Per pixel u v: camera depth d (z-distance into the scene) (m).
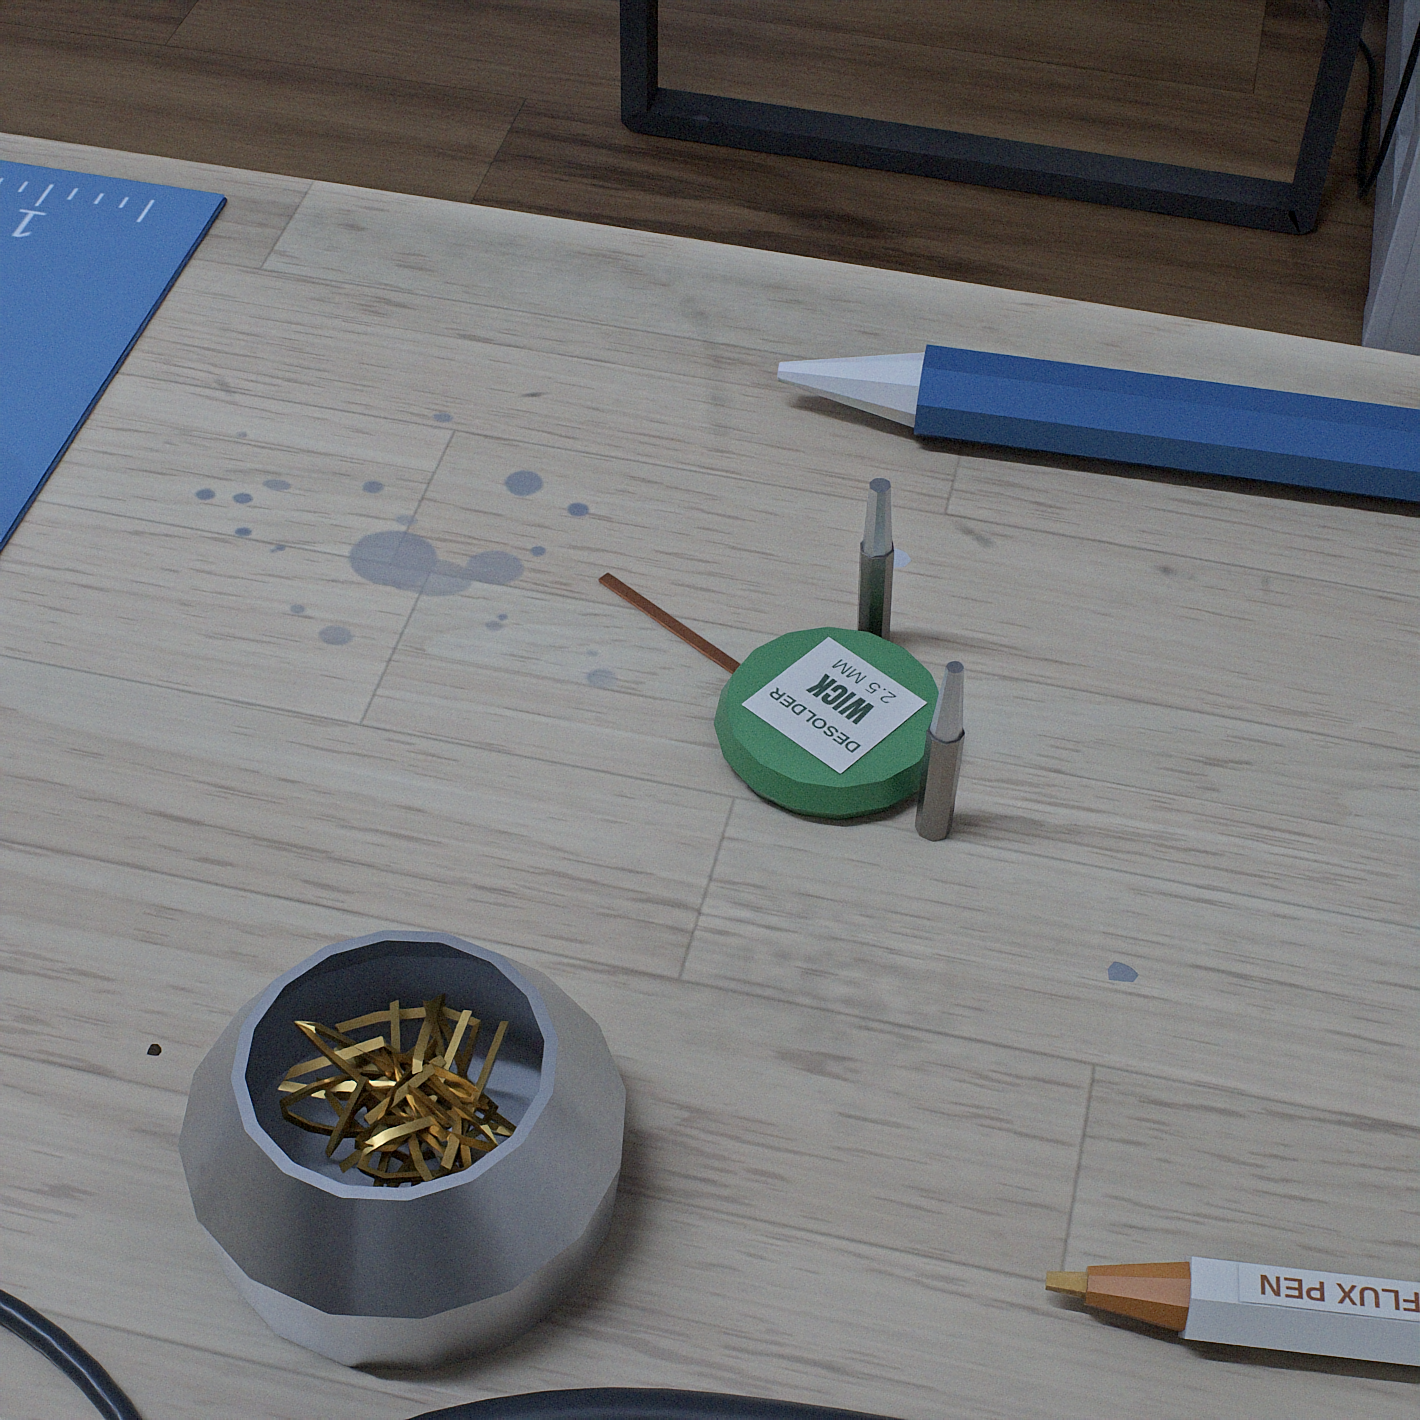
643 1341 0.355
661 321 0.521
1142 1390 0.351
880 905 0.412
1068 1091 0.387
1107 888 0.415
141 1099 0.382
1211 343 0.520
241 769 0.430
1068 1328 0.357
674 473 0.487
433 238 0.540
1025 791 0.430
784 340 0.517
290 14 2.194
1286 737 0.441
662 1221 0.369
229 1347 0.352
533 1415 0.334
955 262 1.953
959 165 2.017
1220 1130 0.382
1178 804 0.429
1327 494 0.487
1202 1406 0.349
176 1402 0.346
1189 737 0.440
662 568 0.468
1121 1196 0.373
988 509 0.482
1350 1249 0.367
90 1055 0.387
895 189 2.022
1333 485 0.479
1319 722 0.443
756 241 1.967
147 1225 0.366
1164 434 0.478
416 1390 0.348
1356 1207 0.373
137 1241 0.364
